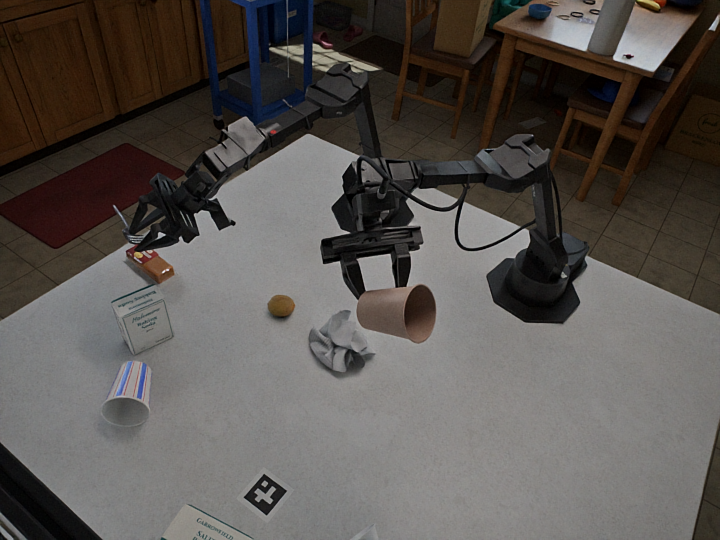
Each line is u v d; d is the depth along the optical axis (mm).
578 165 3179
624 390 1107
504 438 1008
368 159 706
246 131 972
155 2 2816
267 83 2921
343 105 1053
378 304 736
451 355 1138
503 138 3338
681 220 2863
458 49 3001
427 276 1303
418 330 760
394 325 717
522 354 1154
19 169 2748
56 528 261
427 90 3730
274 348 1116
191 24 3104
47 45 2511
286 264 1296
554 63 3612
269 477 922
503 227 1461
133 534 842
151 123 3156
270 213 1429
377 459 960
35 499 266
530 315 1224
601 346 1186
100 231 2463
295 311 1192
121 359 1069
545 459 984
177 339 1114
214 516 870
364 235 797
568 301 1265
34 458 915
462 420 1029
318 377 1074
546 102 3736
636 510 929
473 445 993
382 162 844
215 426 982
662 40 2618
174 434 965
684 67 2390
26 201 2568
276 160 1609
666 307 1288
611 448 1010
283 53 3986
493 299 1258
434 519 893
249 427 986
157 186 990
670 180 3137
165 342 1107
